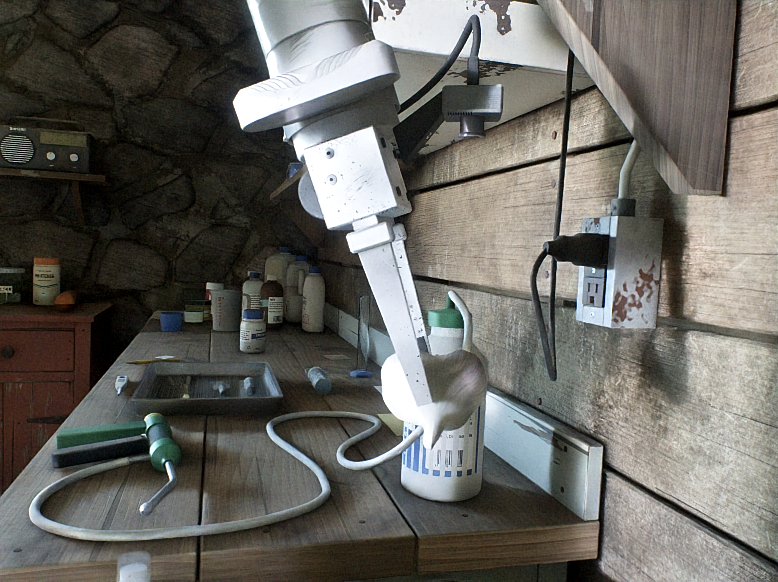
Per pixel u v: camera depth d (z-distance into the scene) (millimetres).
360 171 360
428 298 1229
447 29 604
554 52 635
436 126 396
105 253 2380
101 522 596
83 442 791
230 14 2420
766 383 474
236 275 2518
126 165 2367
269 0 368
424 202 1266
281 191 1987
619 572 634
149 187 2417
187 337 1759
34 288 2195
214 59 2436
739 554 492
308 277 1994
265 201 2532
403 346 375
